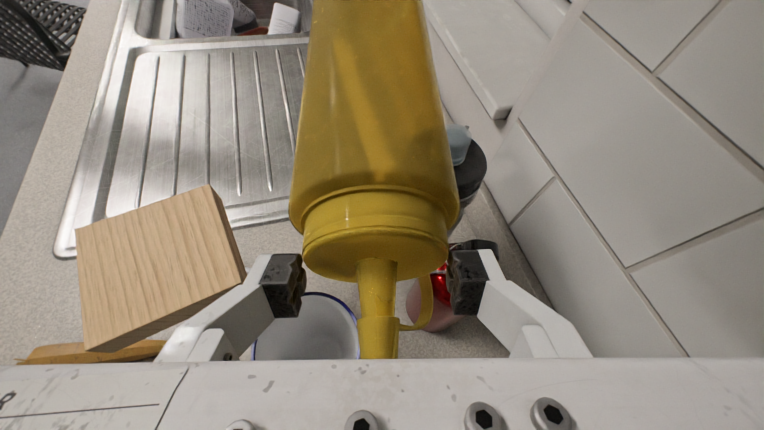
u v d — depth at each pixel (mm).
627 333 241
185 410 55
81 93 501
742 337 174
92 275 193
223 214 230
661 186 198
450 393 56
